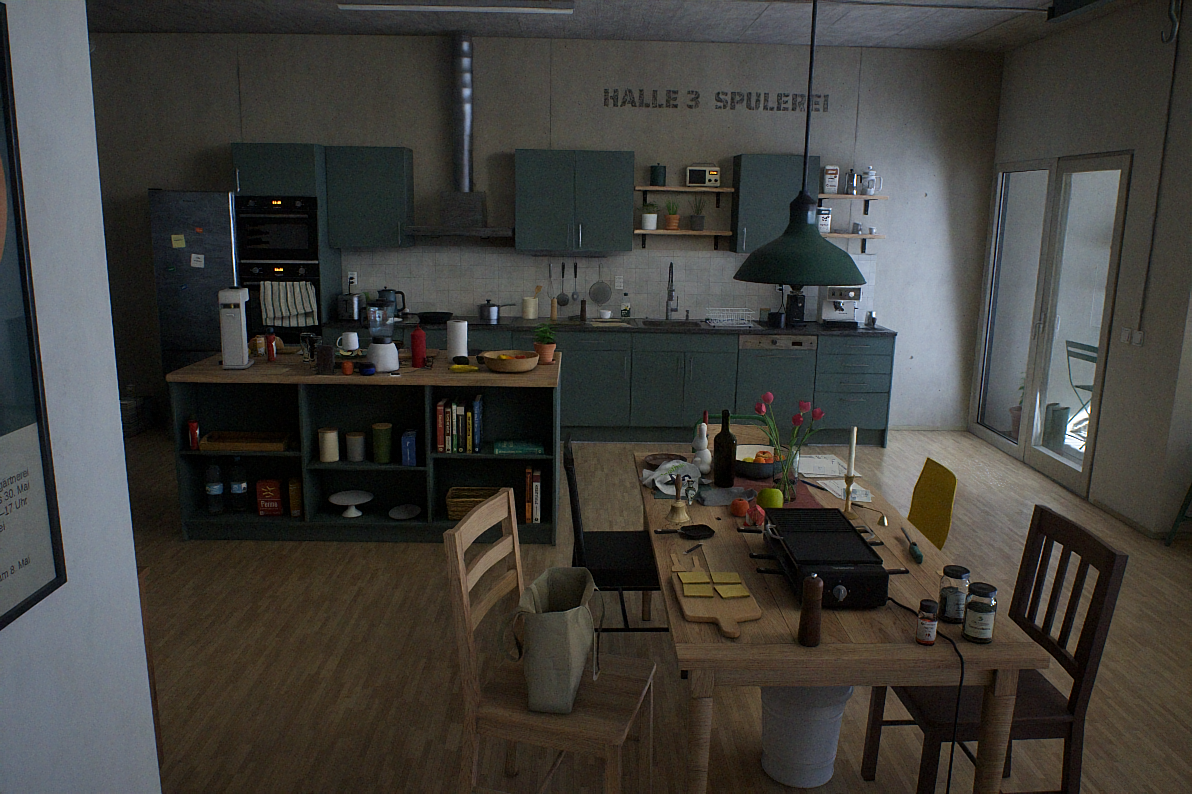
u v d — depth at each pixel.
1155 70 4.973
